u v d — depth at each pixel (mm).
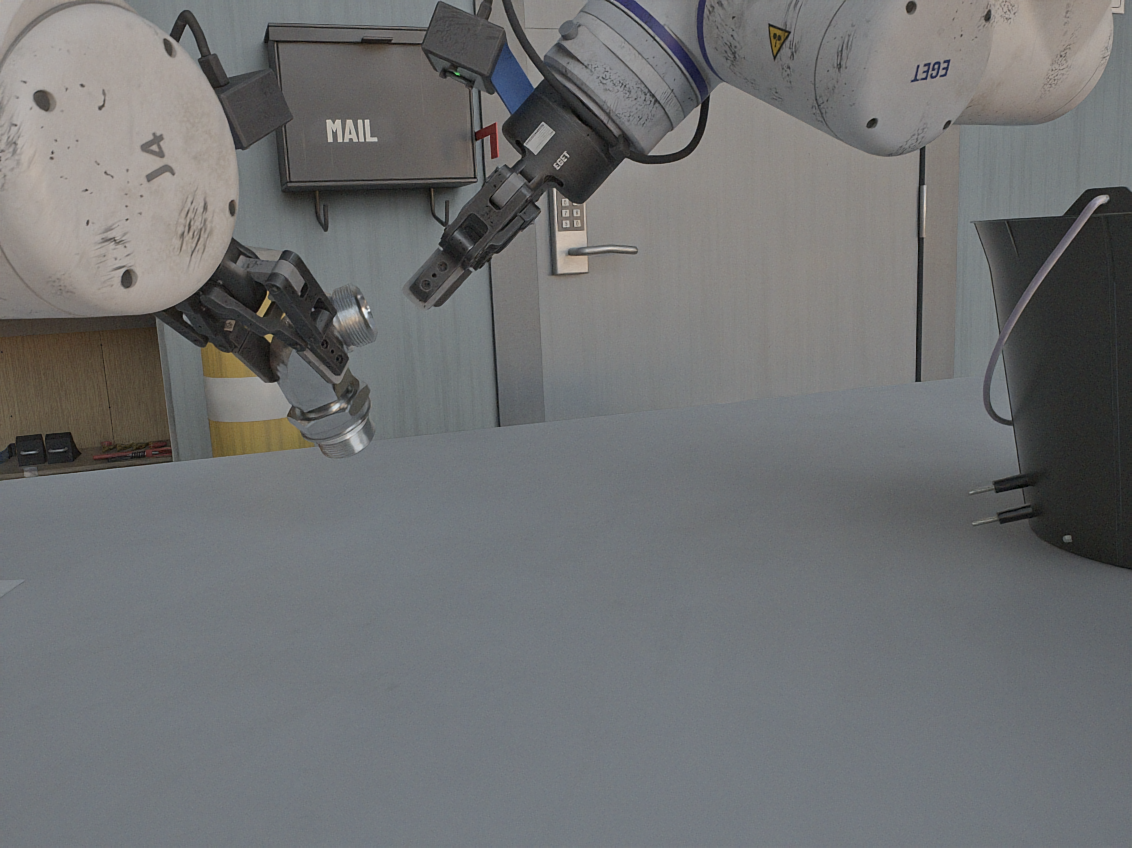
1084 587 639
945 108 529
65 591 726
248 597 695
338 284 1819
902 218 2217
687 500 897
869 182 2173
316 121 1644
